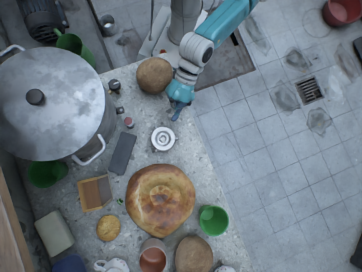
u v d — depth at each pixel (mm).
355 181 1713
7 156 666
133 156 723
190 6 1096
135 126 735
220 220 665
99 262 636
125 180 712
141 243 694
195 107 1653
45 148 436
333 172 1703
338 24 1809
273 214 1618
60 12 988
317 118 1742
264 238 1590
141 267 621
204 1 1765
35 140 431
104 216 676
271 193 1635
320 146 1718
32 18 825
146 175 676
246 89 1711
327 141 1729
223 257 714
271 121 1701
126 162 699
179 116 754
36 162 601
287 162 1675
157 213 676
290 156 1683
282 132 1700
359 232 1667
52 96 438
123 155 700
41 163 624
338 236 1647
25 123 429
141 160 724
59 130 435
